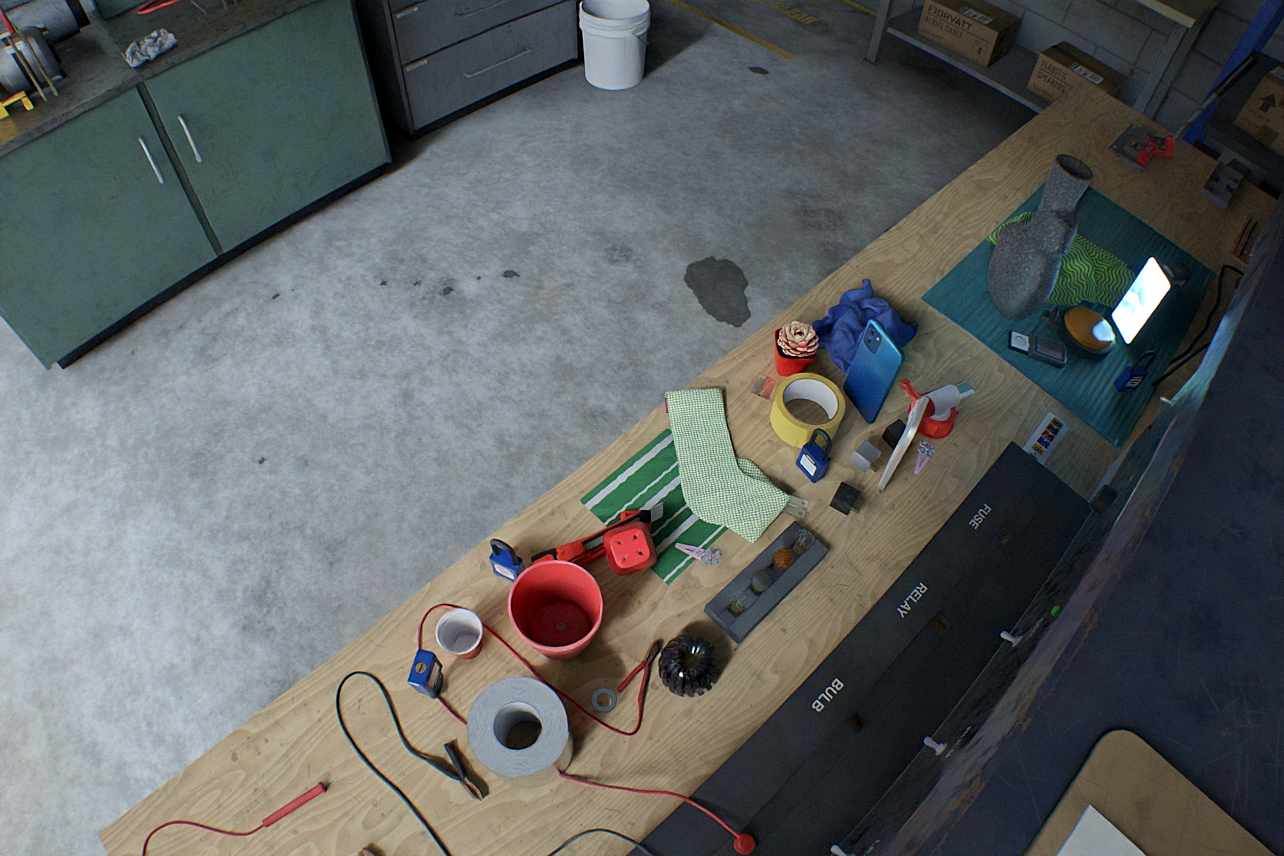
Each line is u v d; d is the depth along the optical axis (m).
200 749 1.562
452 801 0.765
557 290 2.442
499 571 0.910
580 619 0.889
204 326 2.338
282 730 0.797
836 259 2.562
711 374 1.117
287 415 2.136
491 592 0.913
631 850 0.678
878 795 0.708
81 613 1.734
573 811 0.764
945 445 1.052
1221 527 0.245
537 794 0.774
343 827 0.738
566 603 0.900
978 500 0.915
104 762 1.514
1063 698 0.211
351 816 0.746
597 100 3.110
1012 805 0.192
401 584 1.846
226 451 2.056
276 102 2.186
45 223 1.826
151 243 2.154
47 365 2.108
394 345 2.297
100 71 1.797
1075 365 1.143
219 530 1.908
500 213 2.662
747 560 0.946
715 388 1.080
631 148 2.904
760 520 0.960
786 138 2.979
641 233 2.609
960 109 3.207
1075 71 2.768
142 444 2.059
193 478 1.999
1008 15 3.048
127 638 1.707
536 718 0.790
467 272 2.485
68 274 1.979
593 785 0.774
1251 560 0.237
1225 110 1.702
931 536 0.967
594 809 0.766
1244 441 0.269
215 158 2.148
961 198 1.388
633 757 0.802
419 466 2.048
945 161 2.946
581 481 1.008
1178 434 0.276
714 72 3.276
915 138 3.033
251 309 2.383
